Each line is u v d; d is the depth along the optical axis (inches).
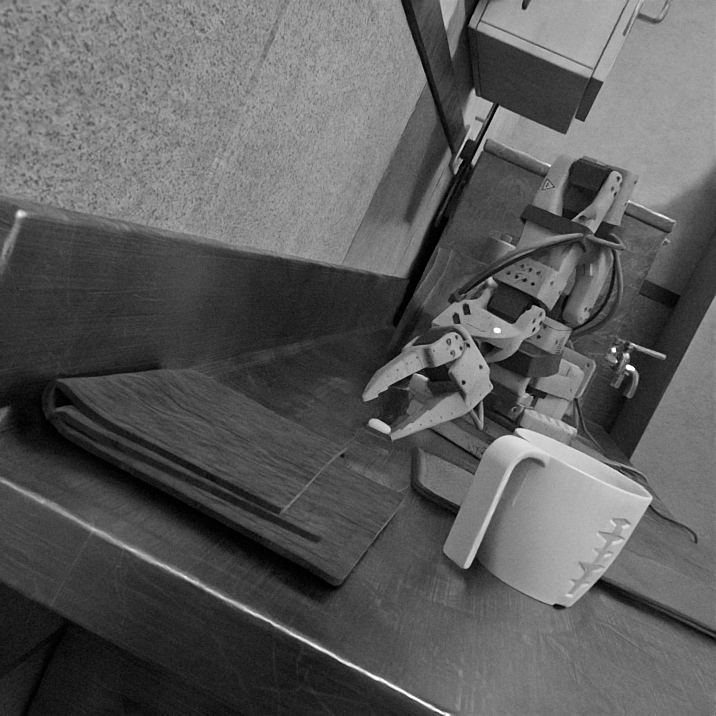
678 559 33.57
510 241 72.45
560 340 32.99
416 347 29.14
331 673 13.77
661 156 122.74
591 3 48.70
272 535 16.48
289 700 13.90
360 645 14.45
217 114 22.21
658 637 22.50
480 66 57.26
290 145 29.10
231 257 25.32
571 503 20.26
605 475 23.14
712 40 120.91
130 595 14.19
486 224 76.94
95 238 16.81
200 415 20.85
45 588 14.39
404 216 61.31
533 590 20.89
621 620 22.48
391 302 69.13
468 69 59.42
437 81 48.06
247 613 13.95
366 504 21.07
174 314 22.99
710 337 104.02
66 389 17.62
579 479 20.18
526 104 61.83
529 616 19.59
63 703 29.51
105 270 17.88
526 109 63.36
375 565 18.32
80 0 14.60
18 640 26.44
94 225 16.63
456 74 55.69
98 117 16.86
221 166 24.10
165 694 28.96
